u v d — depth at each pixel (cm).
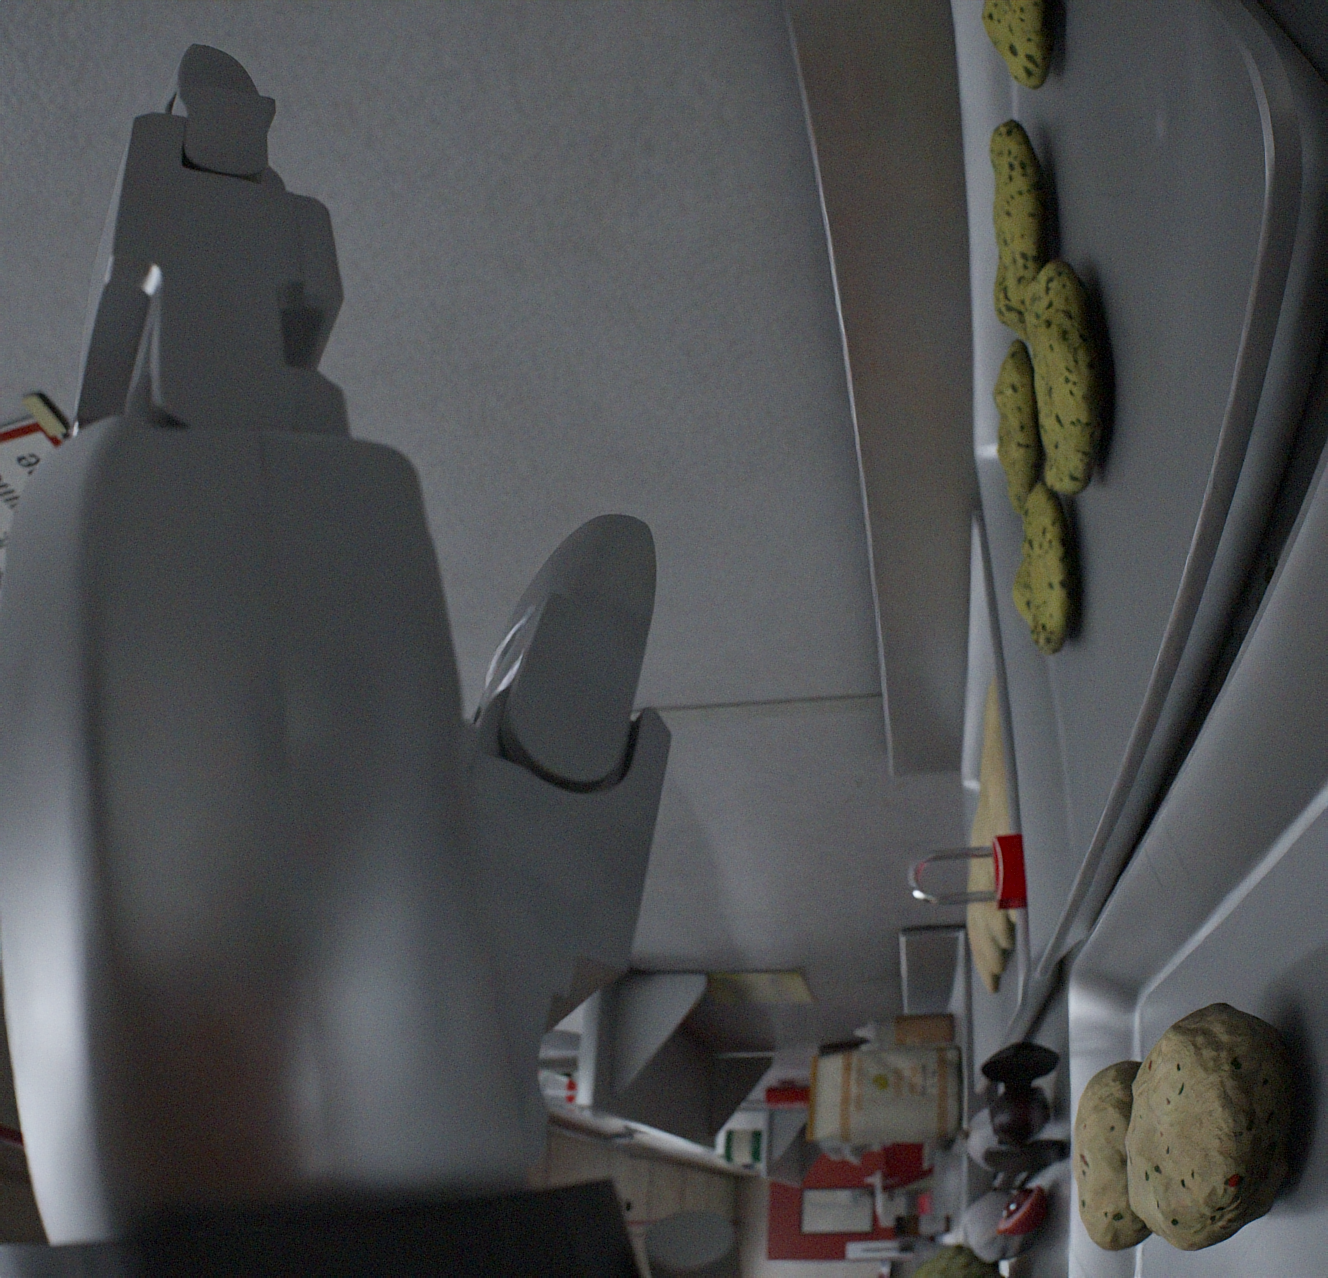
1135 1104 20.2
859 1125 164.3
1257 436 17.0
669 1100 240.4
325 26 45.7
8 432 72.6
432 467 76.6
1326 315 15.3
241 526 7.8
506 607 92.6
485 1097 7.4
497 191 55.4
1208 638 23.6
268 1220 6.0
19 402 70.2
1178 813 21.8
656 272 60.3
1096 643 42.5
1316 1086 16.9
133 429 7.8
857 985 211.5
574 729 12.4
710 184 54.5
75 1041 5.9
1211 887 23.9
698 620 92.9
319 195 55.5
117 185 11.0
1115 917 29.2
